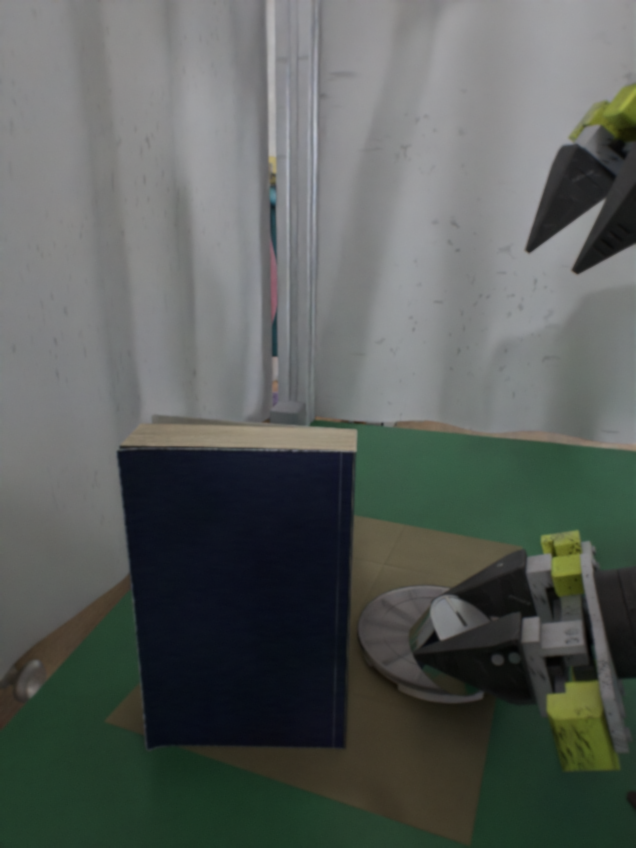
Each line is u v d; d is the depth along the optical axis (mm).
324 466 305
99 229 479
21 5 363
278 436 318
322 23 738
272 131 2293
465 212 780
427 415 881
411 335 842
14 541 409
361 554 556
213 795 334
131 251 517
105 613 708
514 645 310
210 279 651
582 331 792
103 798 331
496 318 795
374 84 744
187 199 608
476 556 556
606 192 366
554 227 373
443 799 333
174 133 571
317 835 314
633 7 675
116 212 499
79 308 433
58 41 388
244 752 359
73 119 407
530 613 379
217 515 314
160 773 345
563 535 411
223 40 611
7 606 410
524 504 650
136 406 557
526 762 356
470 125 749
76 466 452
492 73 720
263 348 839
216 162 627
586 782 345
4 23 354
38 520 425
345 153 775
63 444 438
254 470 306
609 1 682
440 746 365
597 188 366
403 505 644
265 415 873
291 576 325
